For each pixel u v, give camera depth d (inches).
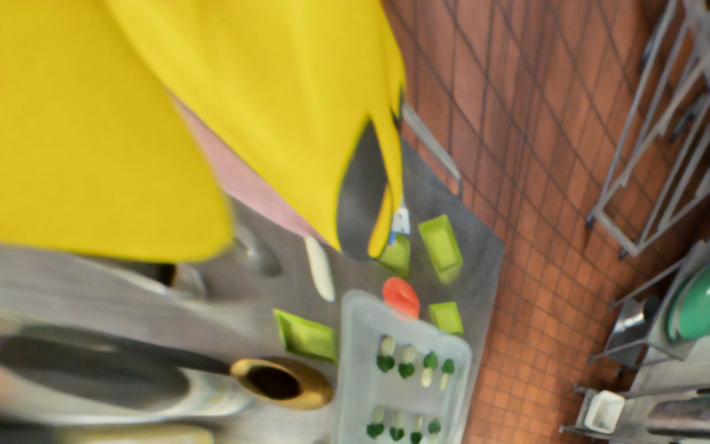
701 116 59.50
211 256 16.86
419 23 44.12
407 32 43.74
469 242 21.43
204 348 17.48
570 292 63.68
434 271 20.81
